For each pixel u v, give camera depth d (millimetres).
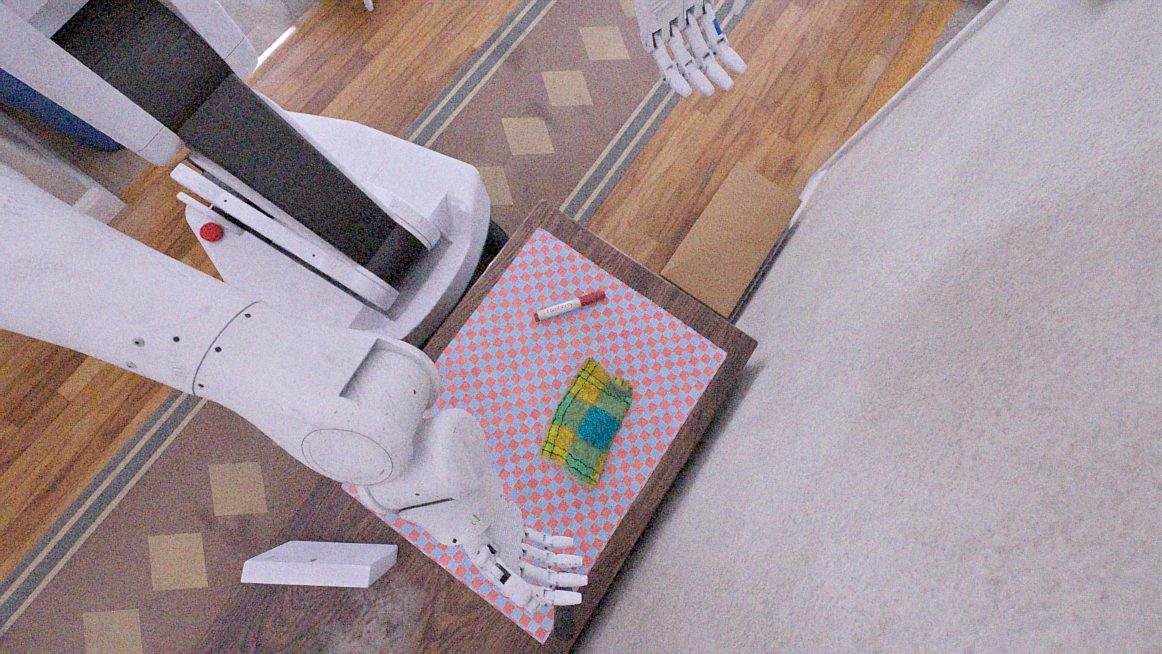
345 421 294
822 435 456
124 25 469
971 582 238
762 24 1510
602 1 1508
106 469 1163
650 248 1333
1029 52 579
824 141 1424
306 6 1475
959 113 664
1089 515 210
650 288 762
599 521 682
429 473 348
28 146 1225
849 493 367
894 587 277
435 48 1455
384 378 335
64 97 429
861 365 472
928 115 788
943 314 402
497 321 742
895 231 607
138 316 271
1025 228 375
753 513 483
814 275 804
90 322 265
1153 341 232
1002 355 314
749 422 651
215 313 291
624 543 678
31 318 258
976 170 511
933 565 263
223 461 1174
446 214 954
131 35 472
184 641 1087
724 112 1435
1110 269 280
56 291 257
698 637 431
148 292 276
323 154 689
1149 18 400
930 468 309
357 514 676
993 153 500
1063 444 240
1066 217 341
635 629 565
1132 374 231
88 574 1111
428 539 669
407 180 942
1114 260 281
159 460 1171
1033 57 559
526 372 726
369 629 644
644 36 440
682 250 1149
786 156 1409
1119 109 362
